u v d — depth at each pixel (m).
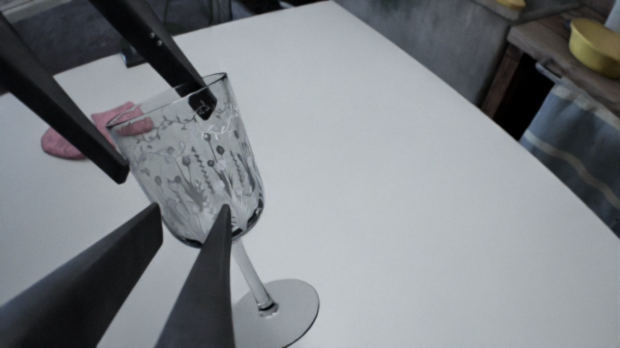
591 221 0.469
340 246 0.431
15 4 0.170
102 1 0.208
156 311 0.365
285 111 0.583
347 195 0.481
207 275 0.100
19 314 0.073
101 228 0.425
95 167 0.487
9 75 0.150
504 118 1.301
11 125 0.534
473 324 0.372
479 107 1.092
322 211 0.463
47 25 2.481
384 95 0.625
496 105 0.972
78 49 2.240
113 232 0.125
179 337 0.073
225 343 0.075
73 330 0.086
